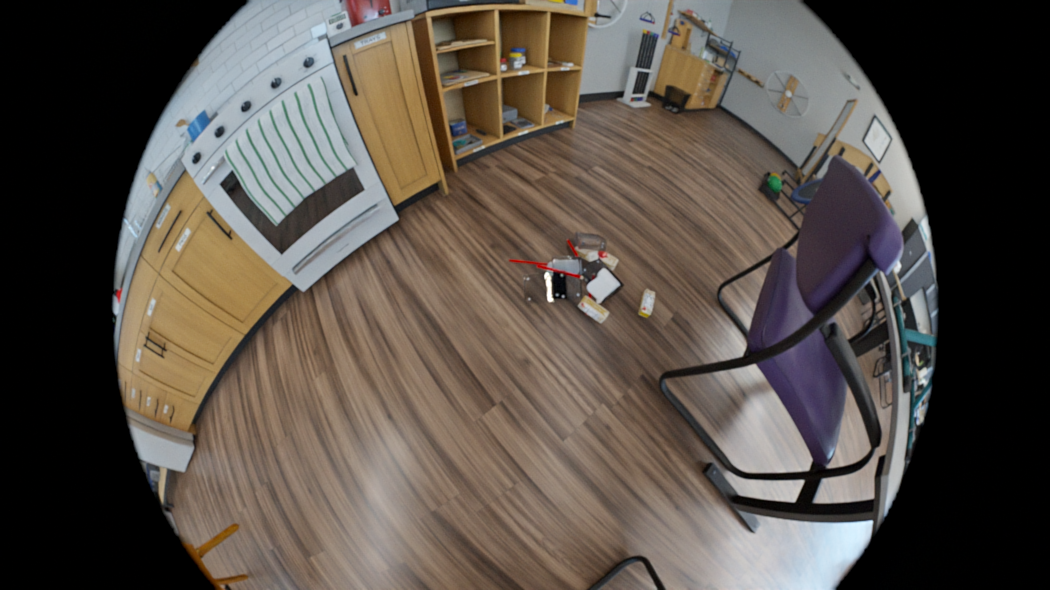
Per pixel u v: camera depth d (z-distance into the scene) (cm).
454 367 79.4
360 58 40.3
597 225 107.5
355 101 52.0
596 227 106.9
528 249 100.4
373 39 36.7
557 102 143.7
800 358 32.5
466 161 127.3
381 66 47.9
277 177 43.3
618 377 78.5
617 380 78.1
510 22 81.4
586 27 80.6
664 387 73.8
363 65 43.3
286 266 70.4
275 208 49.0
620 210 112.8
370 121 62.2
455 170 123.2
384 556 48.4
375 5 27.4
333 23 23.0
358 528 52.0
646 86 186.2
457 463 66.2
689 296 92.6
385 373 77.5
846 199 14.3
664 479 62.9
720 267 100.5
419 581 45.4
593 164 130.5
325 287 92.3
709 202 123.5
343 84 43.8
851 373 14.5
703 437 66.5
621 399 75.3
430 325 85.6
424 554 51.1
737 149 183.2
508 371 79.3
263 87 20.9
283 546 37.3
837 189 18.0
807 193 110.8
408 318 86.6
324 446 63.8
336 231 81.3
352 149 62.2
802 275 28.2
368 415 70.7
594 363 80.6
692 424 68.9
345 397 72.7
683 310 89.6
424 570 48.0
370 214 86.0
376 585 41.1
